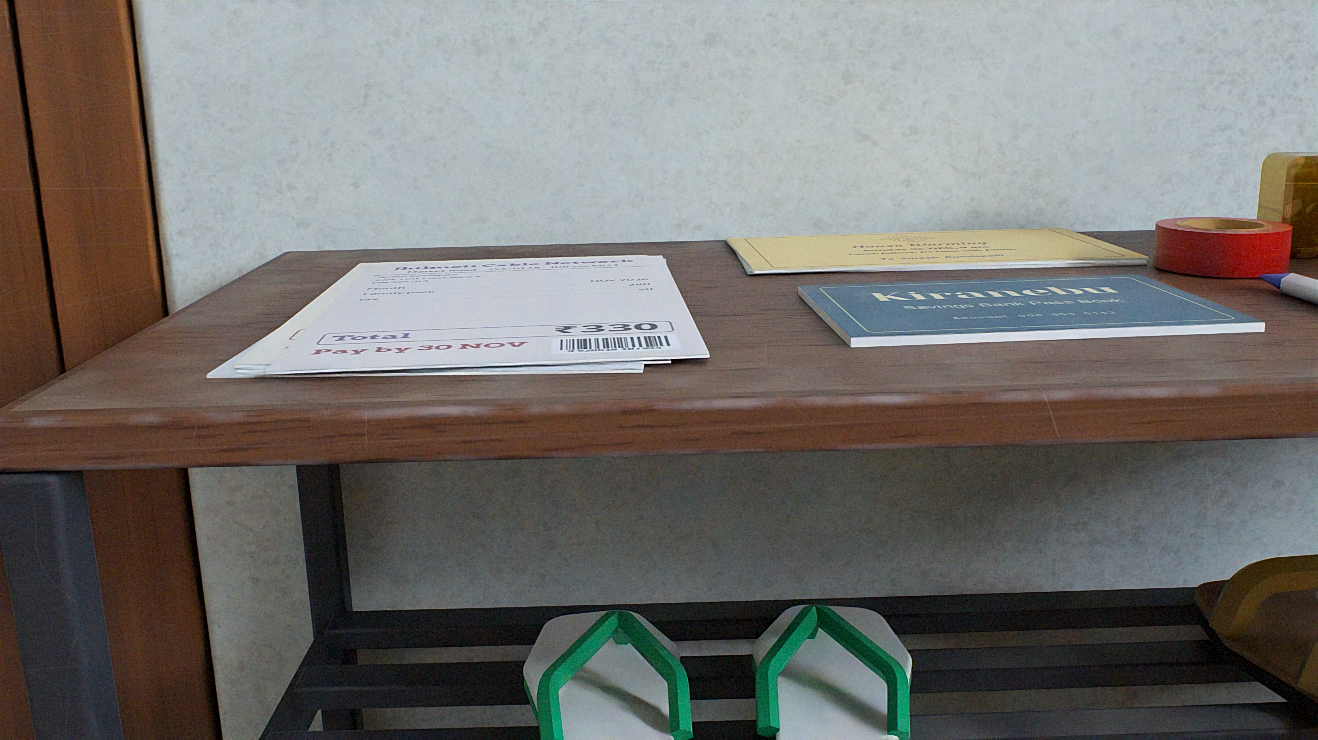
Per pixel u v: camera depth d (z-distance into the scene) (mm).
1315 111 608
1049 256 521
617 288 467
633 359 358
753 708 686
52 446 324
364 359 363
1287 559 558
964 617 621
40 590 334
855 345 378
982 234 589
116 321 627
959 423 325
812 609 545
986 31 597
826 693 521
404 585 665
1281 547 667
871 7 593
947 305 421
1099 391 325
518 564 663
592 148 608
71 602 336
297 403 330
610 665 550
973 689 565
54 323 632
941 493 656
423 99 601
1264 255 472
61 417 323
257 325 432
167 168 607
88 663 343
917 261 516
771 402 324
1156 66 602
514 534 658
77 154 606
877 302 429
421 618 629
